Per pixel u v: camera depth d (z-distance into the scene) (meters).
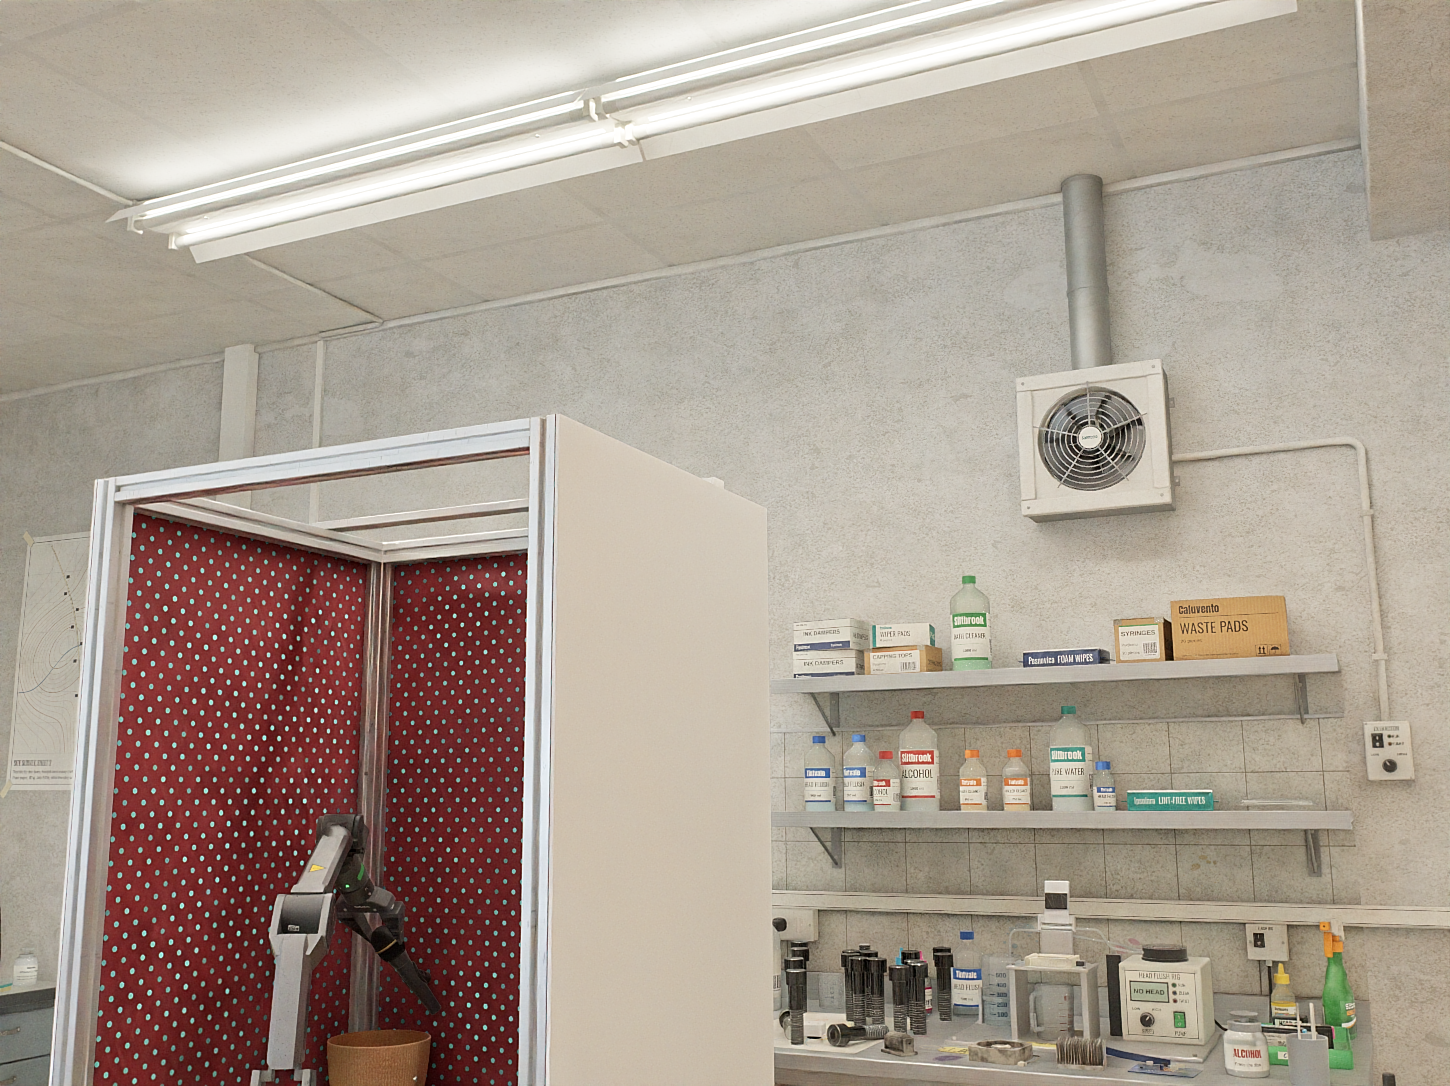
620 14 2.508
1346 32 2.584
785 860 3.310
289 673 2.535
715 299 3.651
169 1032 2.222
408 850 2.651
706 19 2.524
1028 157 3.084
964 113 2.882
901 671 3.104
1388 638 2.827
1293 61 2.685
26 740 4.521
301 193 3.045
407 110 2.854
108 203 3.290
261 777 2.450
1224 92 2.800
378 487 4.048
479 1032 2.521
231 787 2.384
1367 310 2.945
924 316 3.384
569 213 3.364
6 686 4.608
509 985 2.509
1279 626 2.759
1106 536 3.108
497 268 3.712
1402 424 2.880
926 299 3.389
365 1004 2.591
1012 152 3.059
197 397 4.432
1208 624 2.811
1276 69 2.715
